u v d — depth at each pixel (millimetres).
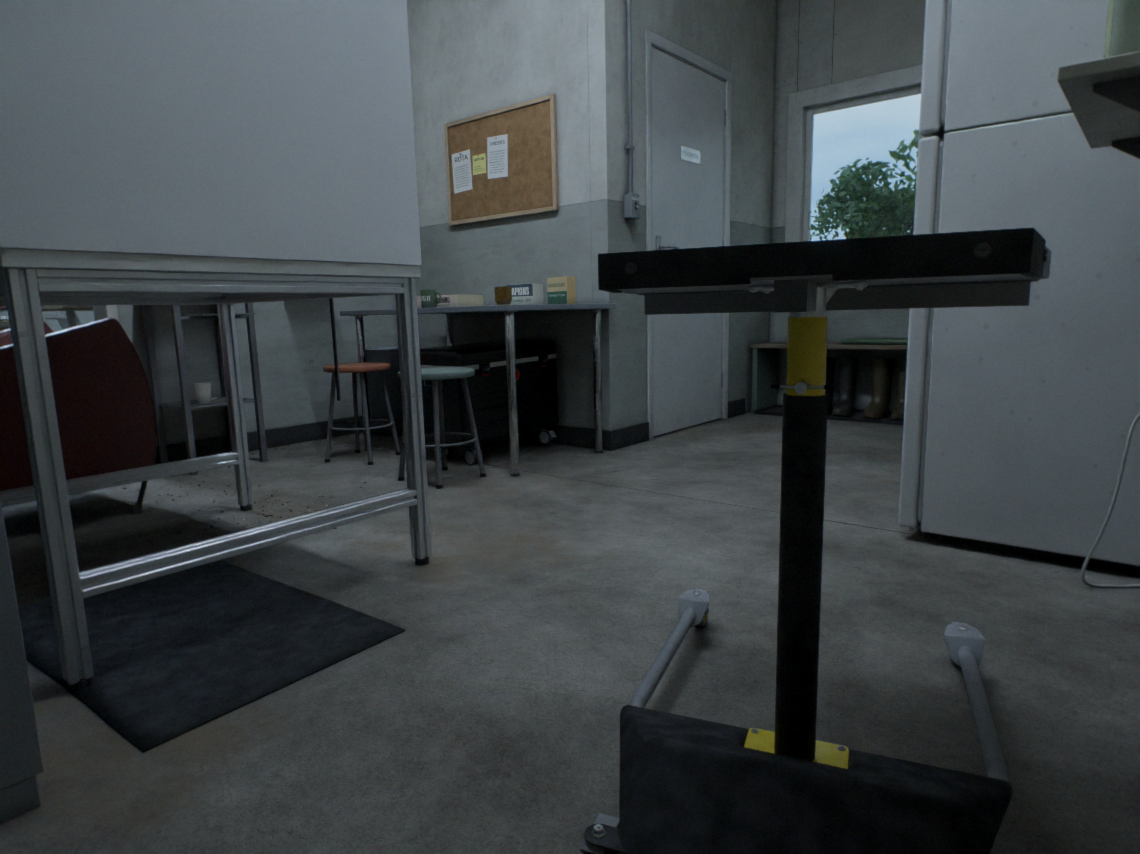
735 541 2154
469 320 4134
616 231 3494
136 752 1174
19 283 1246
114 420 2553
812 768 856
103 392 2511
